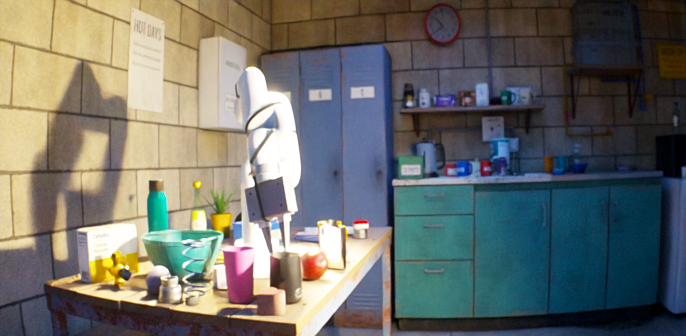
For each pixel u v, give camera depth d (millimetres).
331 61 3360
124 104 2056
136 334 1693
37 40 1485
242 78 1360
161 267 1094
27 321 1382
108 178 1933
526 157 3473
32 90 1472
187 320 974
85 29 1764
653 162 3239
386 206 3281
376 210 3287
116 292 1078
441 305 3113
